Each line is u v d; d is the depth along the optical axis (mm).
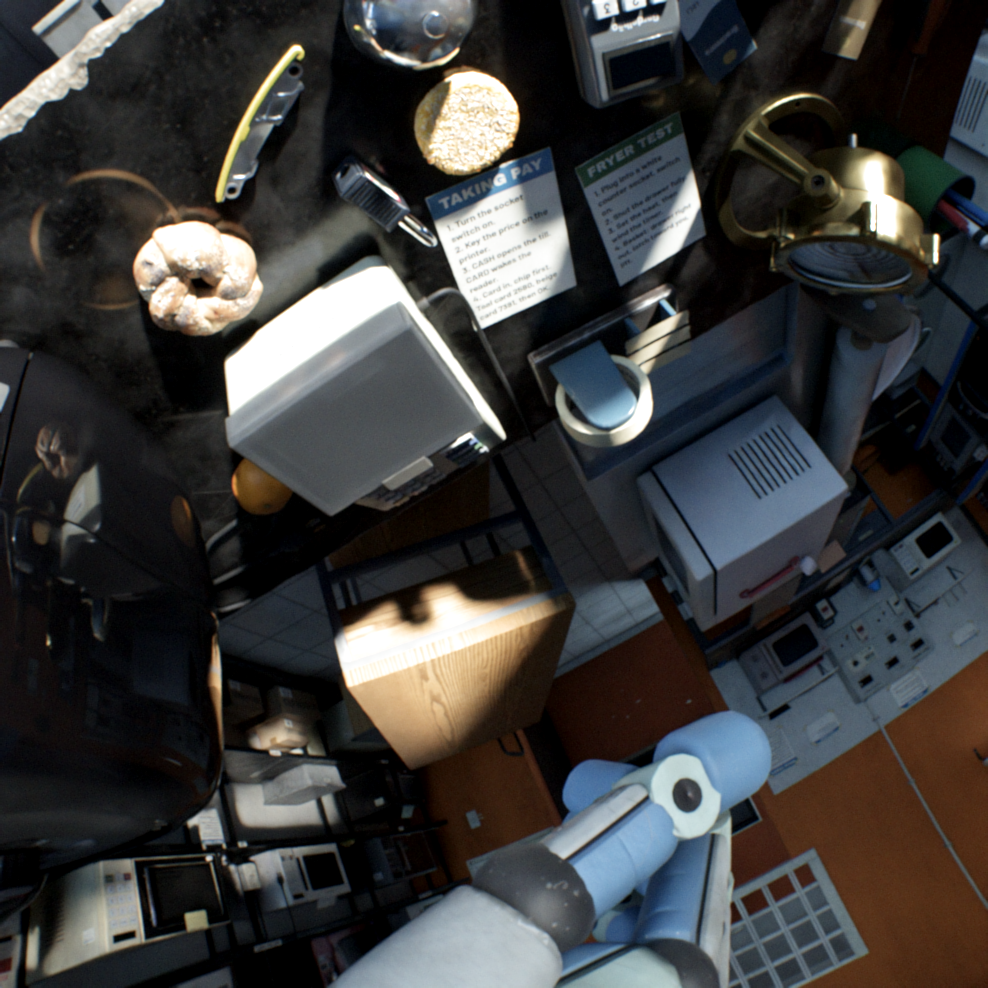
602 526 3349
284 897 2178
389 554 1299
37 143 268
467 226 450
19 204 287
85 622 275
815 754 3257
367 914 2509
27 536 261
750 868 4035
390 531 1682
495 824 3786
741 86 423
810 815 3113
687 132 447
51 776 227
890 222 395
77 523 297
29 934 1484
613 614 4743
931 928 2562
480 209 442
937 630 3258
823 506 1028
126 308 379
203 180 336
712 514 1084
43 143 270
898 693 3203
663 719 4851
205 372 455
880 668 3167
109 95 268
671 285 581
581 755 4957
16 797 216
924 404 3328
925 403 3311
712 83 413
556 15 334
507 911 65
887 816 2922
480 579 1298
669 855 80
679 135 446
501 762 3972
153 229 345
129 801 275
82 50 246
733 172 488
